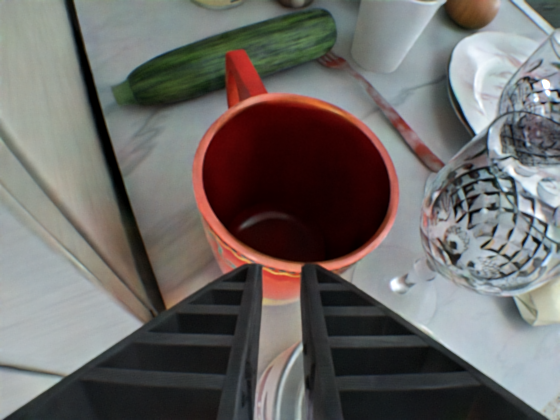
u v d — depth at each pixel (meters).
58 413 0.059
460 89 0.329
